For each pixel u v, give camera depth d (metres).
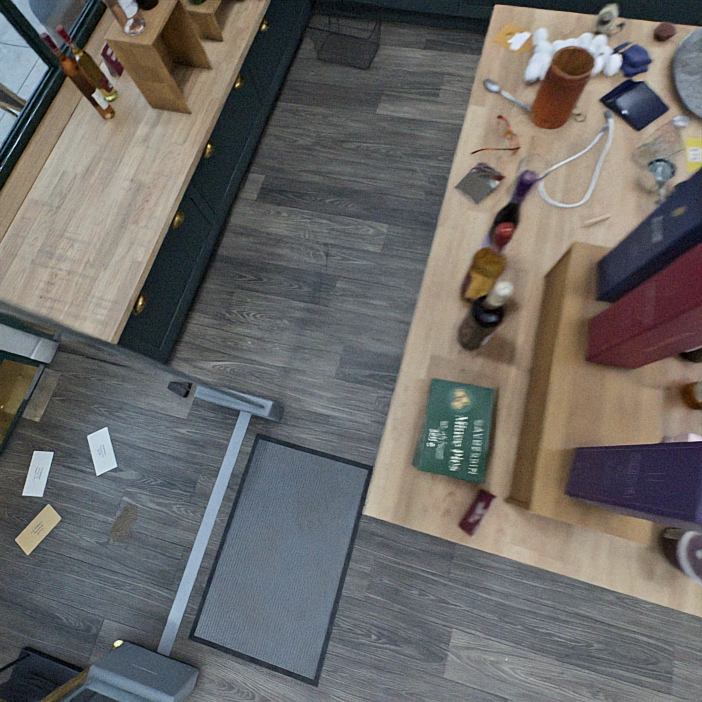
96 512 1.752
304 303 1.946
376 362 1.839
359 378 1.825
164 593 1.644
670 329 0.554
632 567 0.797
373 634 1.548
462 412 0.808
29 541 1.738
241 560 1.649
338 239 2.028
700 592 0.777
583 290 0.791
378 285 1.943
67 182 1.656
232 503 1.719
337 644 1.549
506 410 0.897
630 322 0.624
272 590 1.610
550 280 0.927
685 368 0.892
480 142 1.095
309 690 1.515
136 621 1.623
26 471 1.825
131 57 1.491
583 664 1.473
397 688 1.496
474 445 0.789
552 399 0.739
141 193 1.612
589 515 0.683
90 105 1.763
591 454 0.646
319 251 2.018
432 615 1.551
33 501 1.786
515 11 1.213
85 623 1.636
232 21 1.837
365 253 1.995
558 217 1.016
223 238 2.081
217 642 1.575
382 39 2.370
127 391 1.893
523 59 1.161
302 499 1.695
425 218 2.023
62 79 1.811
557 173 1.050
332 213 2.072
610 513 0.681
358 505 1.672
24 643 1.633
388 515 0.856
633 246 0.675
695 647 1.462
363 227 2.036
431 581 1.582
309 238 2.042
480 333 0.807
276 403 1.687
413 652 1.523
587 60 0.972
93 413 1.876
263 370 1.870
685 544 0.726
